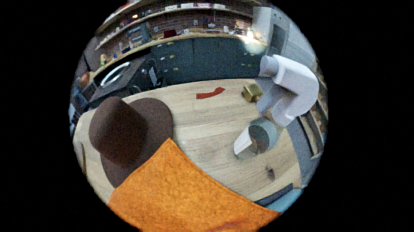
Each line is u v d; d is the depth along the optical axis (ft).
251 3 2.180
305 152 2.314
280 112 0.279
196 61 4.416
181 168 0.682
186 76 5.092
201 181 0.622
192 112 1.055
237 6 2.850
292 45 2.792
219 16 3.681
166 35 3.308
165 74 4.729
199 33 3.463
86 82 3.164
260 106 0.305
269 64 0.167
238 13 3.166
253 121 0.573
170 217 0.382
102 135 0.396
